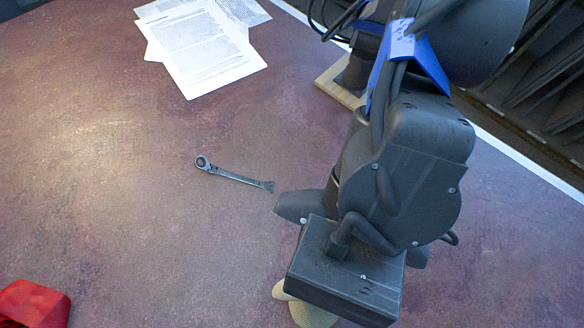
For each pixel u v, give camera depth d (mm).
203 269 492
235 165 584
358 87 672
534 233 574
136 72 667
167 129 607
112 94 635
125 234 506
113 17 739
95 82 645
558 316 508
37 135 576
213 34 736
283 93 677
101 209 522
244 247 514
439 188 136
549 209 600
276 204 264
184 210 534
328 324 469
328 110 666
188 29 739
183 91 654
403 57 138
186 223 524
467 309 500
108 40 703
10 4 1287
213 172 564
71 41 692
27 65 650
